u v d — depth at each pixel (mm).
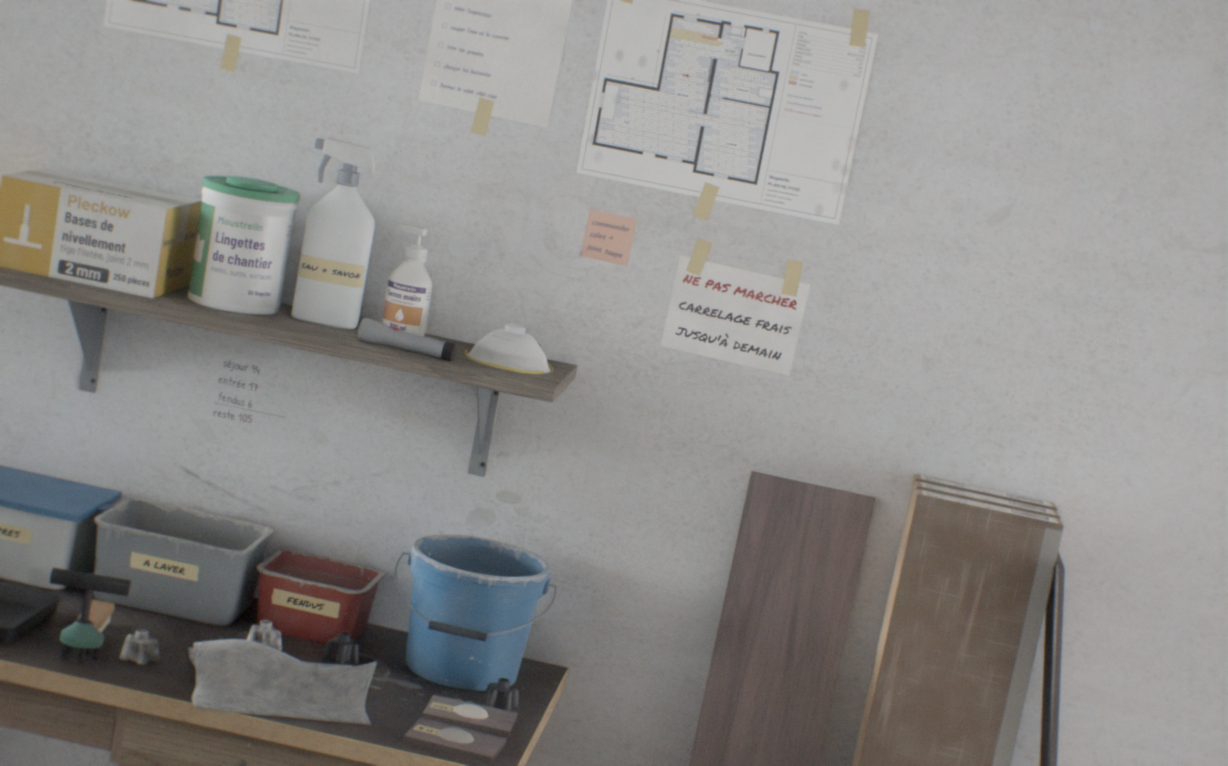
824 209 3242
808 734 3299
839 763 3382
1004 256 3220
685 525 3351
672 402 3322
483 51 3269
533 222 3304
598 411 3339
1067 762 3334
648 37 3233
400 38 3284
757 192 3250
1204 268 3186
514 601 3170
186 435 3432
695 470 3334
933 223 3226
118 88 3353
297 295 3244
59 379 3444
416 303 3242
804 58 3209
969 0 3166
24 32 3358
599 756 3431
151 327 3410
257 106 3330
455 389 3363
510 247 3315
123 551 3255
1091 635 3297
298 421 3404
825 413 3294
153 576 3258
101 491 3405
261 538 3326
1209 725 3296
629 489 3353
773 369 3291
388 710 3047
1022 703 3129
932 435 3278
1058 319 3225
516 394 3107
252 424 3415
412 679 3198
